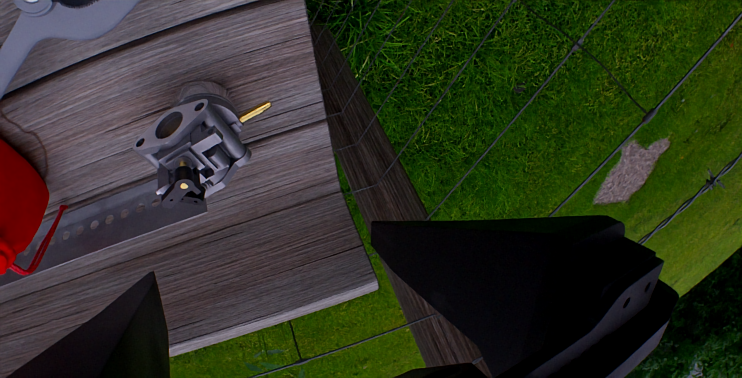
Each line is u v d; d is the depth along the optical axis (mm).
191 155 243
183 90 268
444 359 559
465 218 2237
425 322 596
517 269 106
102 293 367
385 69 1312
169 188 235
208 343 352
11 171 231
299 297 362
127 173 312
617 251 99
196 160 248
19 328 342
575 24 1440
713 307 15031
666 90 2058
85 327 70
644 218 3733
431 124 1598
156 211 326
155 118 286
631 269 91
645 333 97
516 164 2047
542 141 1941
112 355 56
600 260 95
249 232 405
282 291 366
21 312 353
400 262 144
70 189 298
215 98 263
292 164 378
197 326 347
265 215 417
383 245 151
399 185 737
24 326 344
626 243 103
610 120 2040
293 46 287
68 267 364
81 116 257
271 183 387
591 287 88
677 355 18355
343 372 3729
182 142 241
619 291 86
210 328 346
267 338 2555
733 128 2960
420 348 605
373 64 1256
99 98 254
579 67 1635
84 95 247
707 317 15530
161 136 253
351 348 3251
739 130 3077
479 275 117
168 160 241
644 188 3054
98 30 194
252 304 359
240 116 278
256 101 311
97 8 186
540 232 98
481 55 1396
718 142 2987
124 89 258
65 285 373
